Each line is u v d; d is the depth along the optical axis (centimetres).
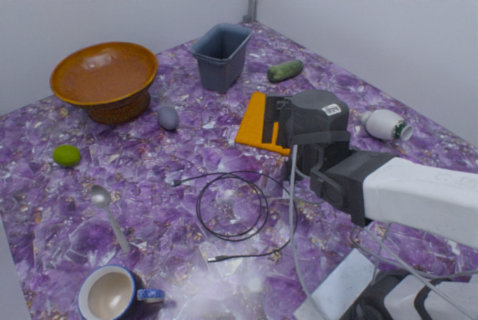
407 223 25.2
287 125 42.7
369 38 81.1
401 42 74.3
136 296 41.2
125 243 54.3
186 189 62.6
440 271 51.6
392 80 82.2
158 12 88.3
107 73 78.3
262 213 59.1
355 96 84.8
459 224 20.6
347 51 89.4
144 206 59.7
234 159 68.3
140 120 76.5
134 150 69.6
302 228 57.0
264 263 52.4
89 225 56.6
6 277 46.0
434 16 64.6
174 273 51.0
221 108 80.1
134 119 76.7
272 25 110.1
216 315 46.7
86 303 39.6
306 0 91.4
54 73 69.6
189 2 93.1
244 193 62.2
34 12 66.3
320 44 96.5
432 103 76.1
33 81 77.0
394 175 25.6
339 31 87.8
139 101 75.8
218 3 101.1
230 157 68.6
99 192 60.6
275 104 43.8
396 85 82.0
